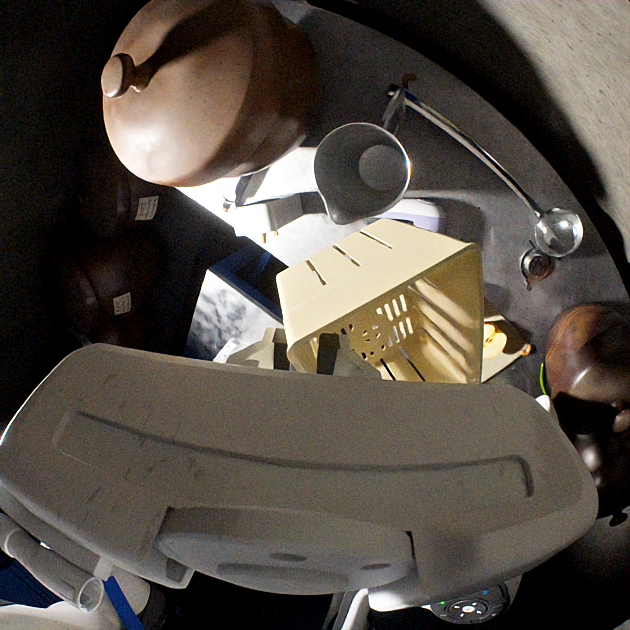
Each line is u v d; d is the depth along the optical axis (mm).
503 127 251
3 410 996
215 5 110
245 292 650
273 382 87
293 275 166
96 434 60
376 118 326
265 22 126
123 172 564
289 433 69
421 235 129
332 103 335
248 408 76
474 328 137
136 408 69
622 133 85
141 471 54
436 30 200
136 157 219
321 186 240
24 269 830
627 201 153
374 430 71
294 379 89
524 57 129
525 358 420
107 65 121
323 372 132
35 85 367
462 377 184
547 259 312
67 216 923
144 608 195
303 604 1443
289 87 199
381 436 69
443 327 177
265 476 59
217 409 74
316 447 65
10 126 392
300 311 128
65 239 994
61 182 773
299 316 125
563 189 249
